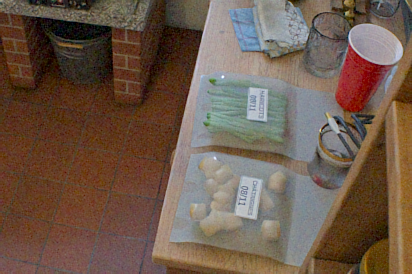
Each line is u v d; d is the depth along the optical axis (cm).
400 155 41.6
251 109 101.7
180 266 88.7
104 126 214.8
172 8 242.4
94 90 225.0
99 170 203.1
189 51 241.8
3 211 189.7
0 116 213.7
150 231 190.5
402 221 38.2
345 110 108.4
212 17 120.9
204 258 88.0
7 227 186.3
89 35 234.7
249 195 91.1
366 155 51.1
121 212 193.9
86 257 182.8
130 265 182.5
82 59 212.5
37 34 212.7
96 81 227.4
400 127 43.3
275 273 87.3
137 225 191.4
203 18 244.4
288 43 116.1
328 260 67.2
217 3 123.8
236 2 124.6
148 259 184.4
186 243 89.3
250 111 101.4
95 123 215.3
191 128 102.8
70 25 228.4
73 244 185.1
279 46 114.2
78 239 186.3
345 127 91.2
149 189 200.2
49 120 214.4
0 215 188.7
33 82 219.7
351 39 101.2
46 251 182.6
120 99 220.2
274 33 115.8
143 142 211.9
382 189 54.8
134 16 181.4
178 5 240.6
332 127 91.7
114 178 201.7
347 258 66.5
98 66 219.6
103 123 215.6
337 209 58.8
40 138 209.2
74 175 201.0
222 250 89.0
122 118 217.8
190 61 238.4
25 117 214.4
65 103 219.9
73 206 193.5
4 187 195.4
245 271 87.3
